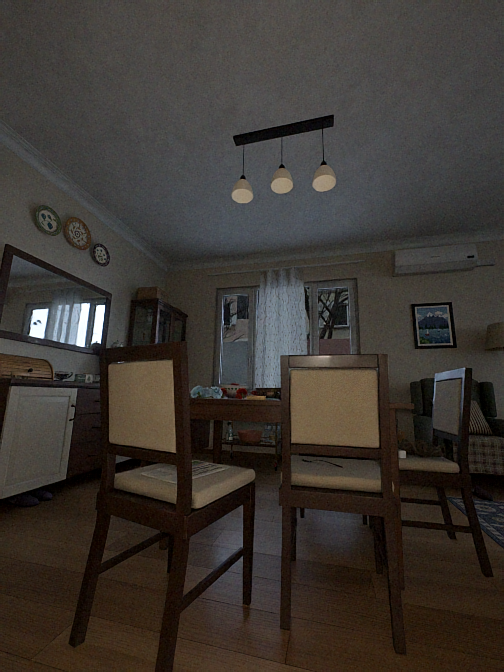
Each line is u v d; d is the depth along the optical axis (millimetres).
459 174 2603
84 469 2384
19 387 1899
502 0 1467
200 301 4346
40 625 978
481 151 2358
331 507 1056
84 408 2401
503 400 3180
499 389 3208
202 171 2629
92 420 2478
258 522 1810
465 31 1593
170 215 3285
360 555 1453
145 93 1956
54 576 1239
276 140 2295
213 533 1653
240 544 1537
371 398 1058
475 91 1902
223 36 1637
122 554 1064
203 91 1936
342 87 1894
